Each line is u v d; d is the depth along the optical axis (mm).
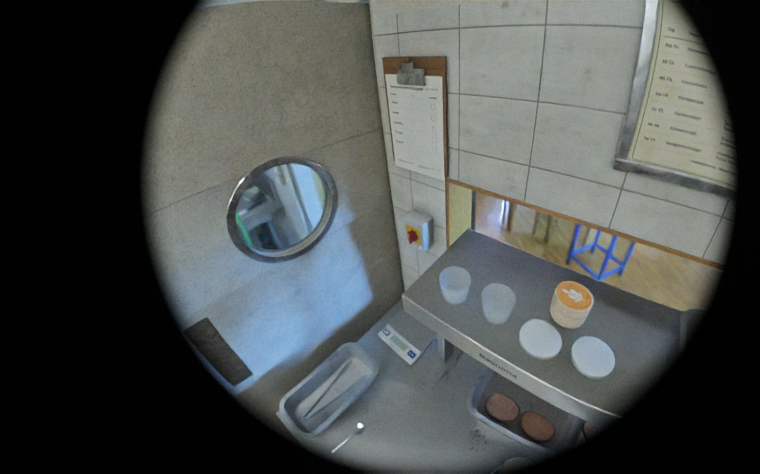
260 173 650
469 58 600
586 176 542
